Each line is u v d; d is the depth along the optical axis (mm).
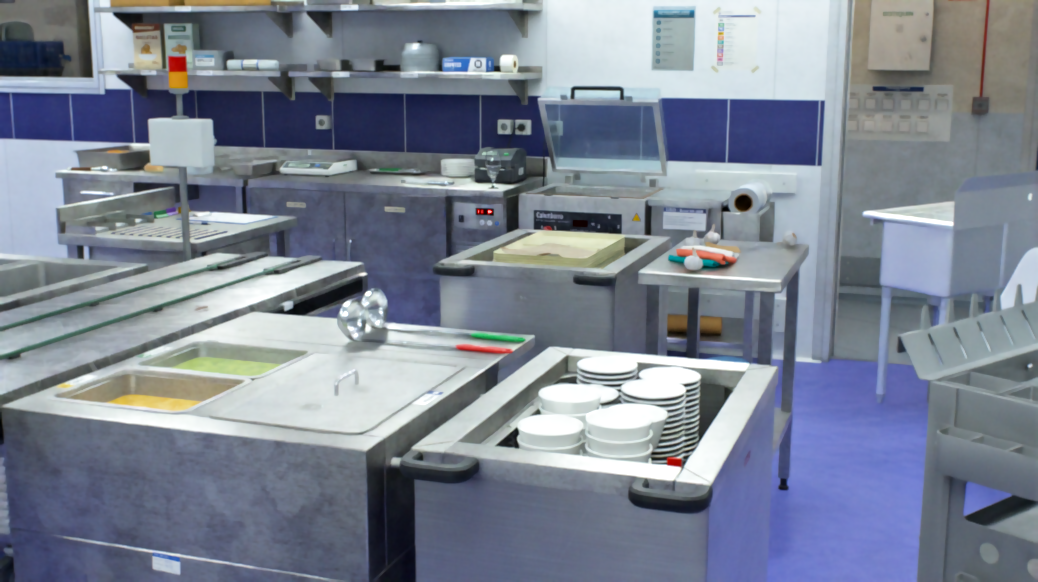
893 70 7565
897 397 5687
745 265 3930
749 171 6280
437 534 2153
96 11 7050
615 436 2132
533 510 2083
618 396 2448
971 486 4535
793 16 6069
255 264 3925
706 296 6453
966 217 5122
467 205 6102
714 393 2723
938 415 2076
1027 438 1961
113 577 2361
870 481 4584
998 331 2297
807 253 4319
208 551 2275
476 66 6403
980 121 7453
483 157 6259
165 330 3009
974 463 1975
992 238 5335
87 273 3930
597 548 2056
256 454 2200
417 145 6865
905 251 5359
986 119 7440
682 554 2007
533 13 6505
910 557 3901
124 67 7408
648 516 2015
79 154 6939
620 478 2015
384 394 2462
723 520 2126
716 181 6330
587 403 2290
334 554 2184
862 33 7585
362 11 6712
